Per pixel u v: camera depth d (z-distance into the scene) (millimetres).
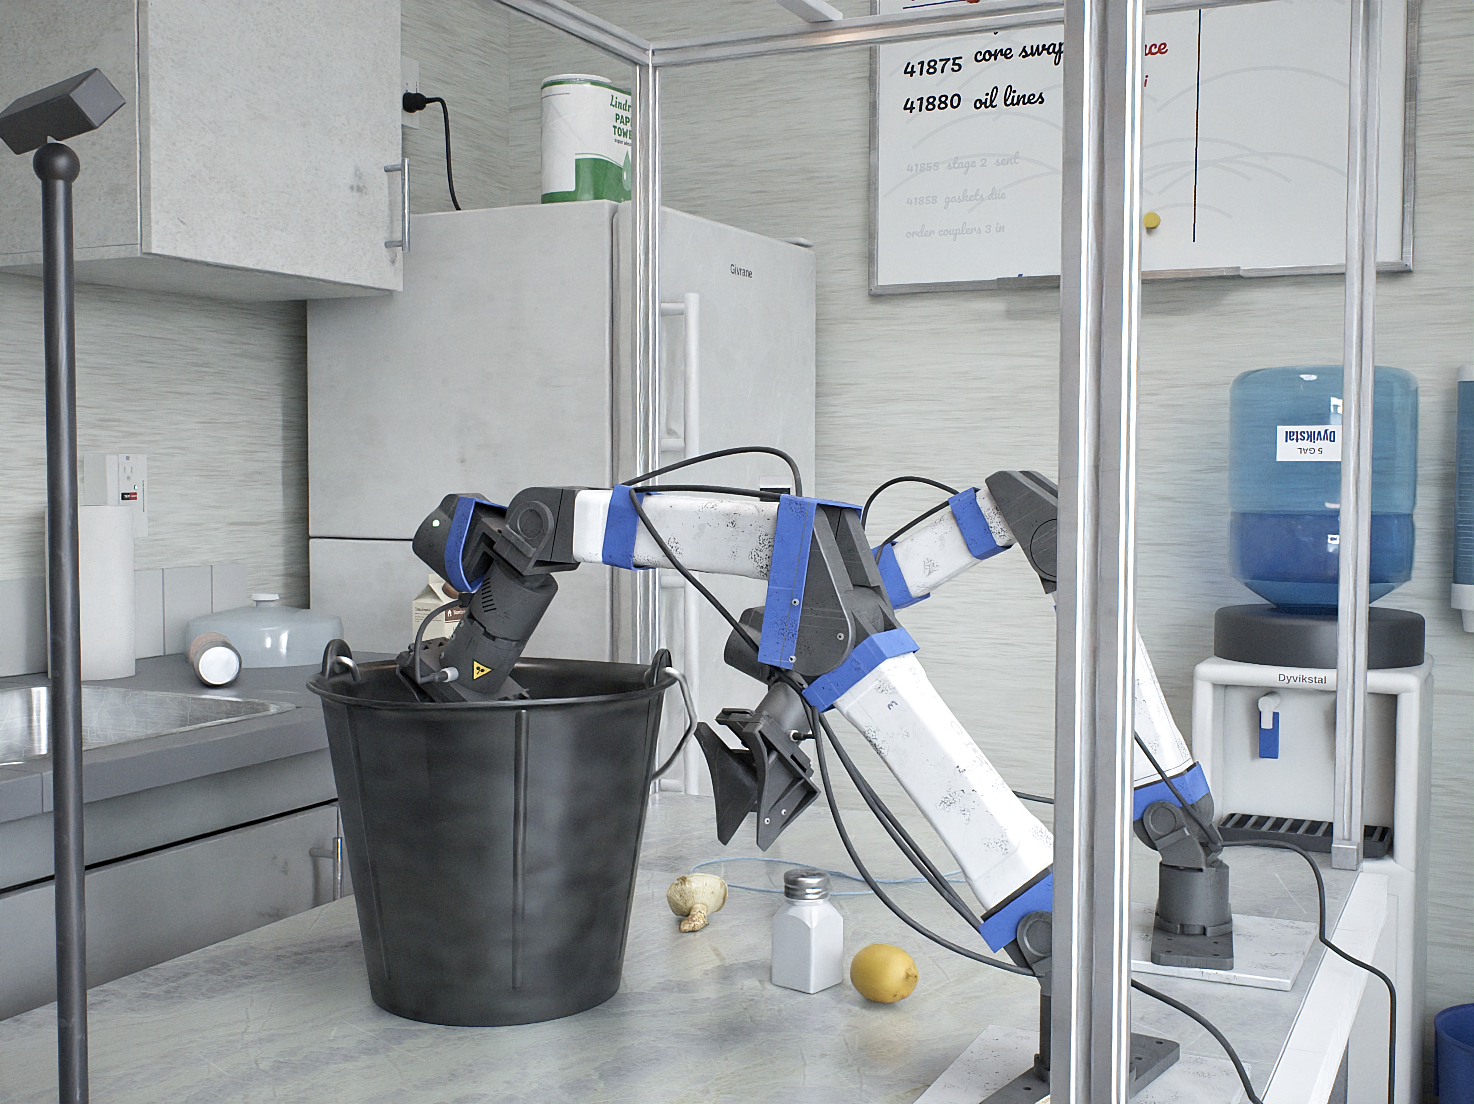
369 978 1378
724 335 2604
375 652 2536
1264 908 1676
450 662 1358
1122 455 730
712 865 1849
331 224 2335
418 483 2565
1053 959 753
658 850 1921
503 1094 1175
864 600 1223
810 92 3006
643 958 1500
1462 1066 2369
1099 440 740
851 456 3004
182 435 2523
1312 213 2630
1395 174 2574
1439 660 2591
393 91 2452
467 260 2507
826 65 2990
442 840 1285
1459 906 2595
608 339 2411
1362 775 1855
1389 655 2369
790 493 2119
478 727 1265
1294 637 2379
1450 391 2567
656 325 2226
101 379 2380
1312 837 2362
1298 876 1807
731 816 1679
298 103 2268
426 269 2540
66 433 1047
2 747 2075
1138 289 745
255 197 2198
